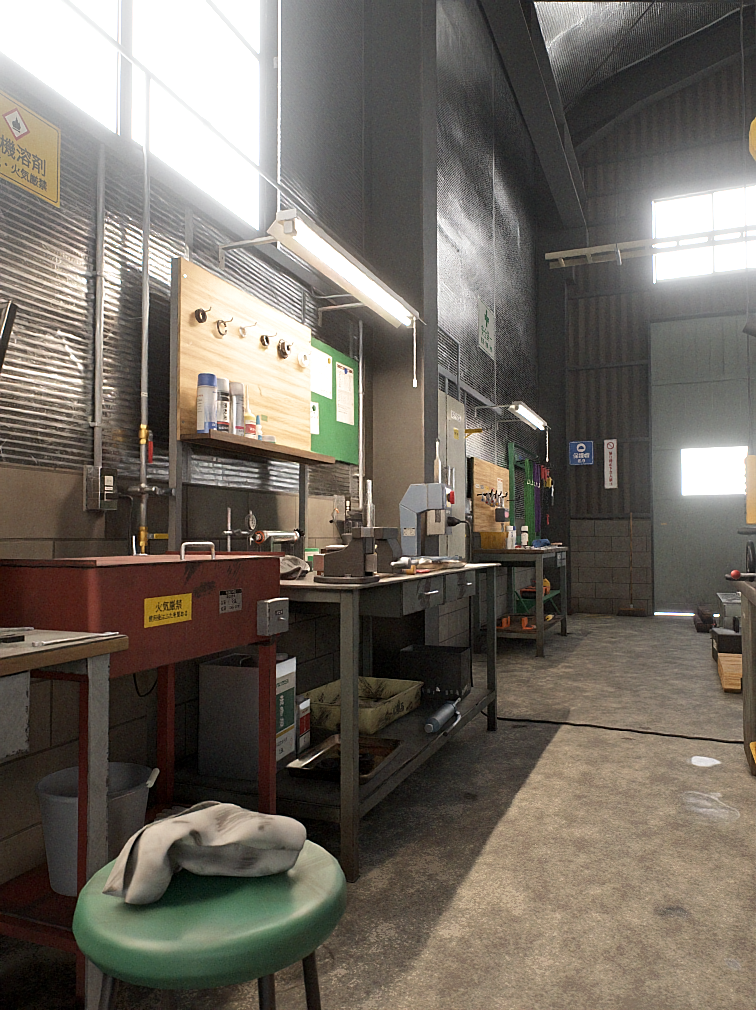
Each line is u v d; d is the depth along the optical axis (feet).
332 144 12.854
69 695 7.126
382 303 11.143
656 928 6.155
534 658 19.694
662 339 30.975
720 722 12.922
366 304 11.265
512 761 10.715
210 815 2.990
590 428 31.551
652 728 12.530
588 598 31.063
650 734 12.152
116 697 7.720
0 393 6.452
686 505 30.394
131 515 7.283
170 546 8.127
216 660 8.408
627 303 31.256
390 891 6.805
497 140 25.058
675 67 29.952
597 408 31.545
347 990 5.324
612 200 31.597
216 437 8.085
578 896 6.703
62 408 7.102
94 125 7.433
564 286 30.911
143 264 7.988
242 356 9.337
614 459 30.894
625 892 6.776
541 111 22.367
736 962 5.663
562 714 13.523
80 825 4.820
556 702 14.497
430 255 13.893
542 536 28.373
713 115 30.225
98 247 7.506
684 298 30.431
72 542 7.192
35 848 6.724
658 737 11.971
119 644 4.018
